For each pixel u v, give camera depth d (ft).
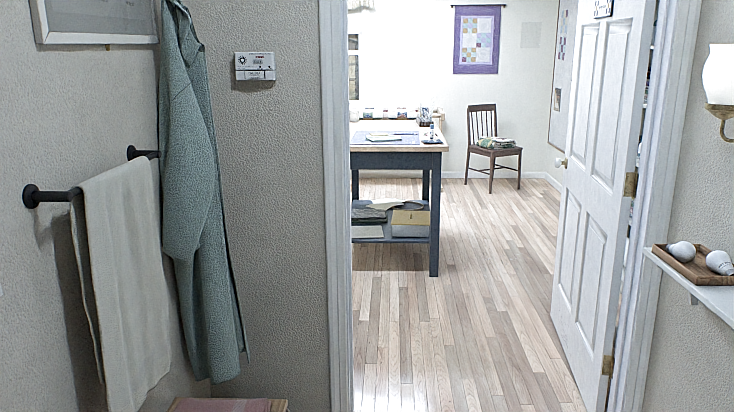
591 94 8.339
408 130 13.920
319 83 6.080
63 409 3.972
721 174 5.313
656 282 6.500
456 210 17.772
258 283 6.760
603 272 7.394
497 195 19.498
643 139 6.457
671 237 6.261
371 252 14.233
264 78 6.014
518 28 20.469
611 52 7.354
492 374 8.954
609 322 7.198
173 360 5.972
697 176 5.732
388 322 10.650
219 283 5.915
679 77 5.883
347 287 6.738
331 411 7.155
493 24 20.425
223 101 6.174
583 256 8.516
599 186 7.706
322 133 6.229
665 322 6.387
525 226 16.183
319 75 6.057
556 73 20.195
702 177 5.639
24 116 3.535
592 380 7.758
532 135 21.516
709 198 5.513
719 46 4.518
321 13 5.828
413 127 14.415
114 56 4.674
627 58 6.760
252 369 7.089
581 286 8.635
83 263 3.888
